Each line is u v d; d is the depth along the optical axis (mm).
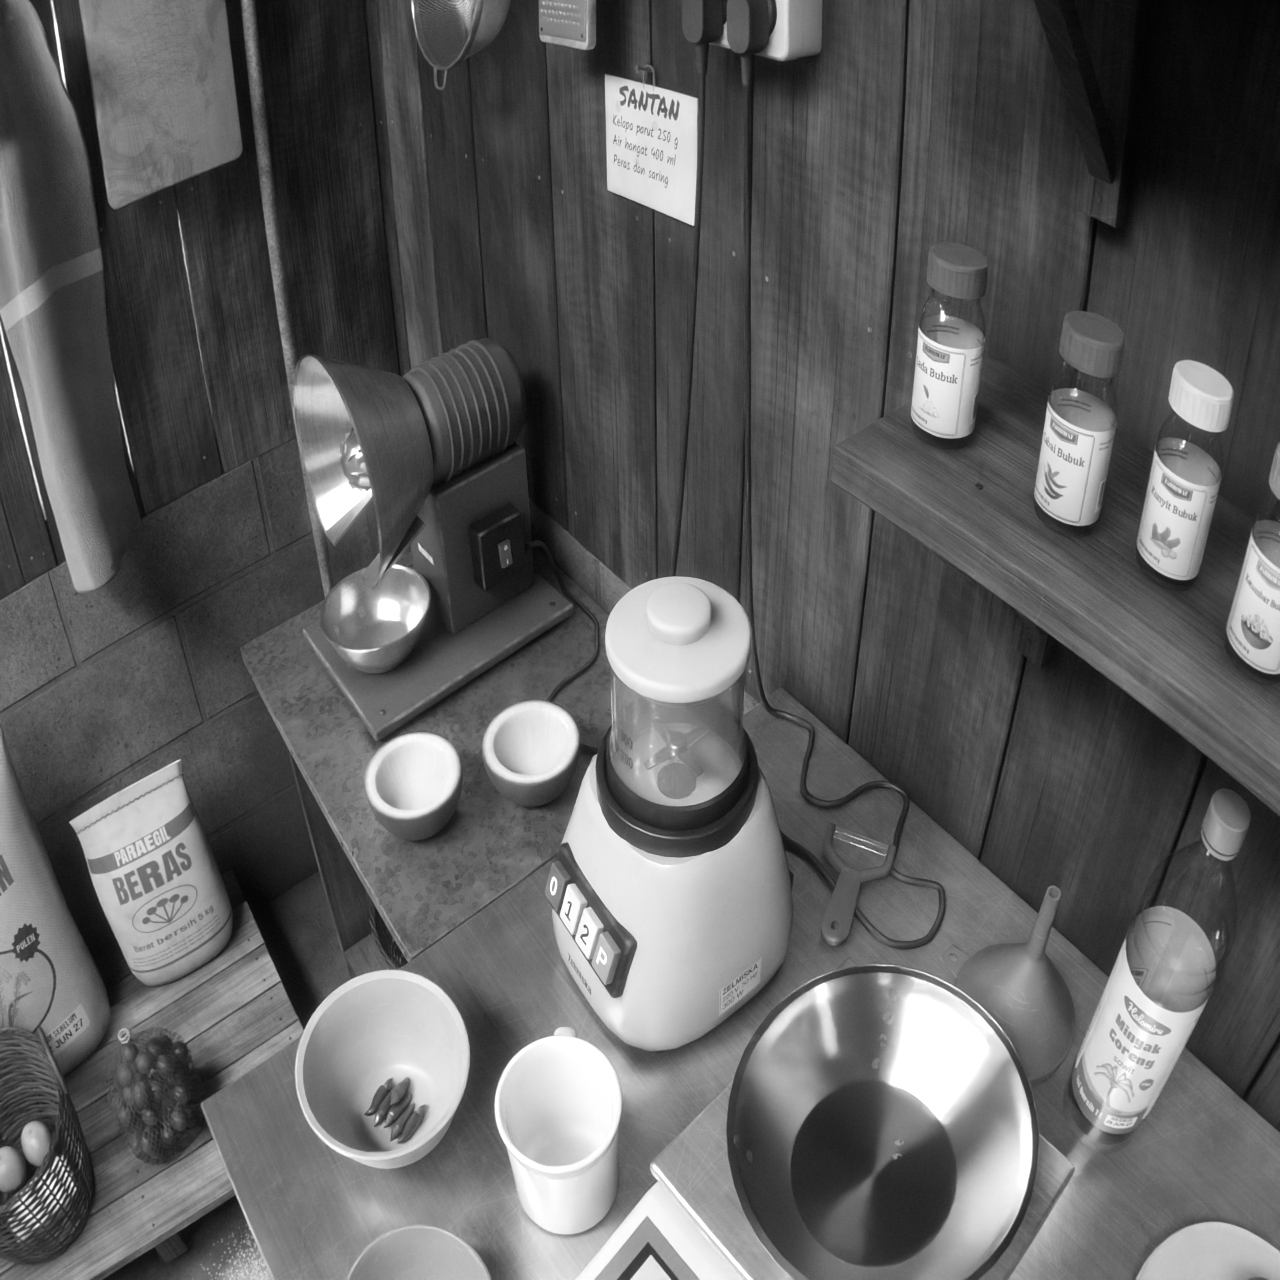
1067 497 512
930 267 553
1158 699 448
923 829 902
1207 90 479
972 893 844
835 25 712
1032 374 674
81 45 1095
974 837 873
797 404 901
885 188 732
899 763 934
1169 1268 555
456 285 1403
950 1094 613
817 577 954
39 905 1330
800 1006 636
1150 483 482
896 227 741
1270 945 607
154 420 1400
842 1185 589
